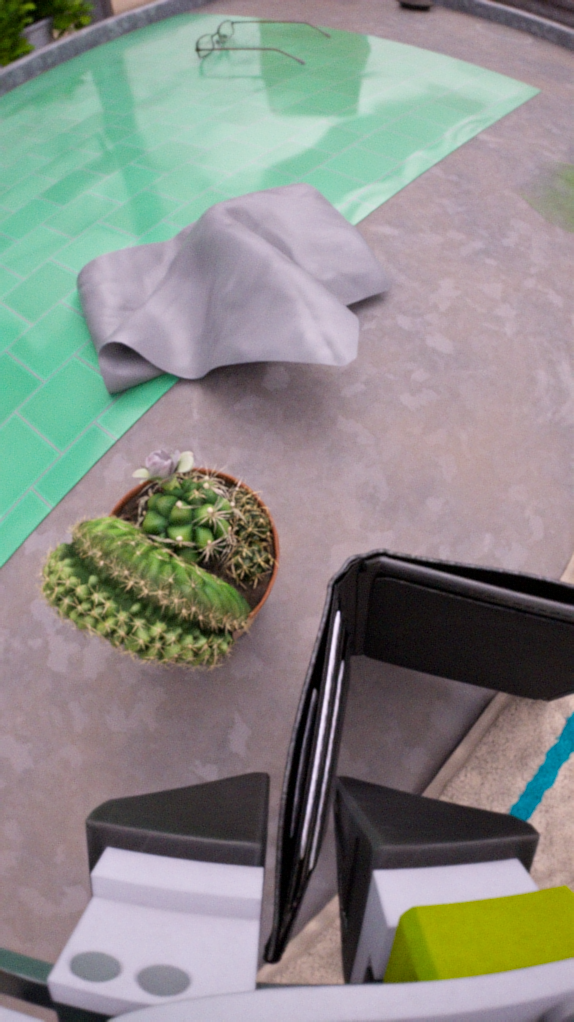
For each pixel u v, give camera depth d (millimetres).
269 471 261
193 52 517
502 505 246
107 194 371
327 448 264
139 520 191
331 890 182
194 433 272
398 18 574
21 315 319
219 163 377
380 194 347
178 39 553
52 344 305
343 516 249
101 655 229
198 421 275
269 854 191
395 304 301
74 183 385
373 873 65
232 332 256
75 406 284
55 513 259
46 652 230
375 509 249
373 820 79
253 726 214
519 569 233
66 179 390
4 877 186
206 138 399
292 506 253
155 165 384
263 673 223
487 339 287
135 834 67
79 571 158
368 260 294
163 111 434
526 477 251
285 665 223
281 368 285
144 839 67
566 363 279
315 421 271
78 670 226
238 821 75
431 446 261
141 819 70
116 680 224
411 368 281
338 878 93
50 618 237
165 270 317
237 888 60
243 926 56
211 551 180
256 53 498
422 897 58
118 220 353
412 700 214
